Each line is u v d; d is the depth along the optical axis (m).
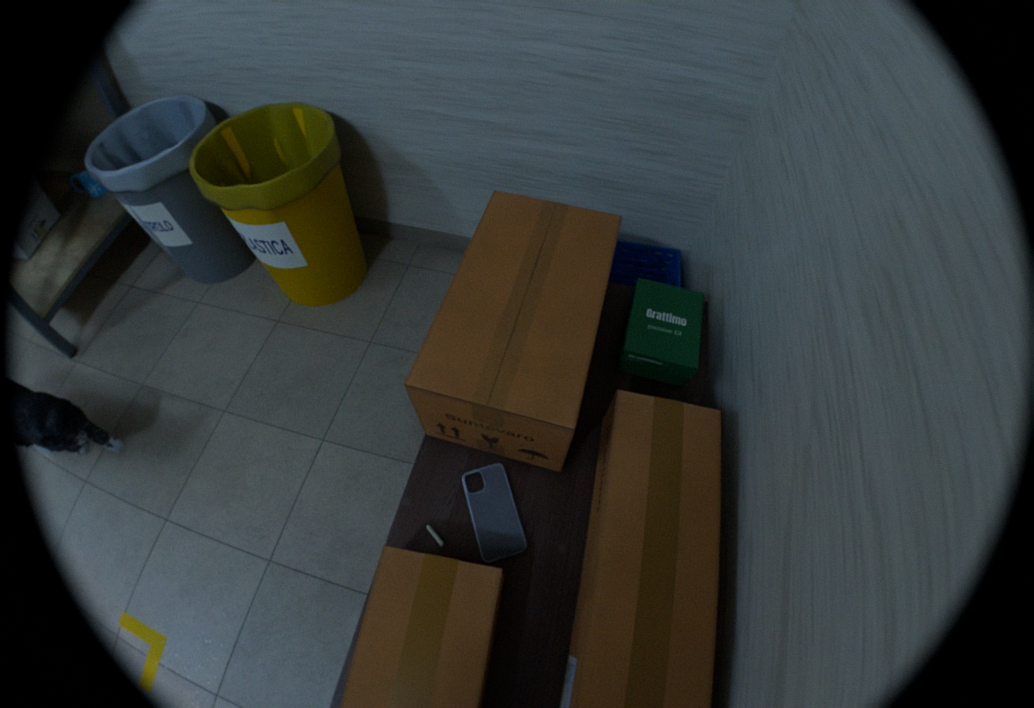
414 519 0.721
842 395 0.465
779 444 0.583
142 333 1.388
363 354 1.368
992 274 0.283
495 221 0.809
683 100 0.992
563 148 1.174
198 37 1.090
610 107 1.050
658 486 0.642
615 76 0.985
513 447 0.726
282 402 1.275
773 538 0.538
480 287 0.727
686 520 0.617
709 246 1.154
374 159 1.347
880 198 0.452
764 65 0.880
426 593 0.576
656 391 0.856
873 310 0.437
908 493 0.335
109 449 1.151
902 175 0.416
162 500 1.106
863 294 0.460
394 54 1.052
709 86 0.950
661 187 1.201
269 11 1.005
